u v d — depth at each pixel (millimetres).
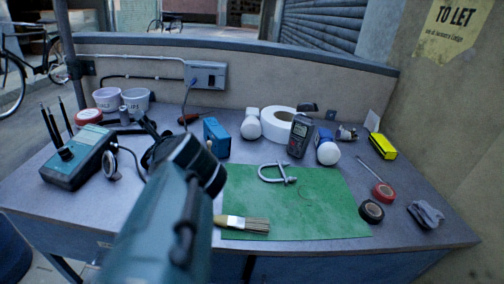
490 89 390
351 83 737
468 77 445
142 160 462
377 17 852
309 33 2139
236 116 746
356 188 488
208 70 680
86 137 450
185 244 103
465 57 453
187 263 96
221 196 433
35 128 1787
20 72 1957
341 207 430
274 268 398
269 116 652
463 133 452
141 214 121
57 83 2665
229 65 717
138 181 435
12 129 1717
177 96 776
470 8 433
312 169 535
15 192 346
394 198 442
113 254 101
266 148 600
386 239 363
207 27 12296
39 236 371
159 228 113
